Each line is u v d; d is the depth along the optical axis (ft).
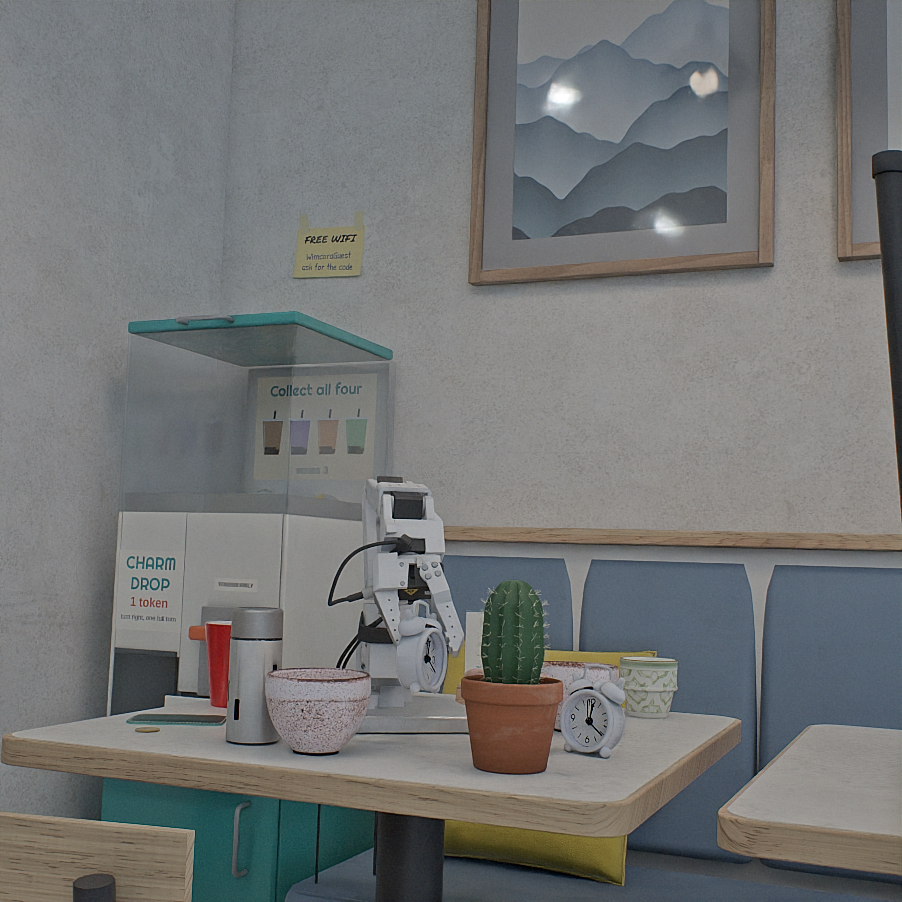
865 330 6.178
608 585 6.366
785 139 6.450
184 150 7.490
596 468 6.684
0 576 6.004
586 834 2.874
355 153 7.538
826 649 5.865
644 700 4.538
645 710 4.541
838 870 5.662
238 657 3.610
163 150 7.289
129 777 3.406
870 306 6.181
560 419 6.800
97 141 6.723
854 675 5.791
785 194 6.419
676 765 3.489
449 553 6.770
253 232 7.790
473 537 6.633
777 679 5.930
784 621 5.970
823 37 6.425
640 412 6.615
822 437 6.209
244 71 7.955
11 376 6.088
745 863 5.947
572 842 5.618
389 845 4.020
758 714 5.997
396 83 7.471
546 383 6.857
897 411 2.516
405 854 3.995
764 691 5.957
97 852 1.840
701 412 6.478
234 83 7.978
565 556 6.492
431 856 4.021
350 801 3.126
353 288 7.441
